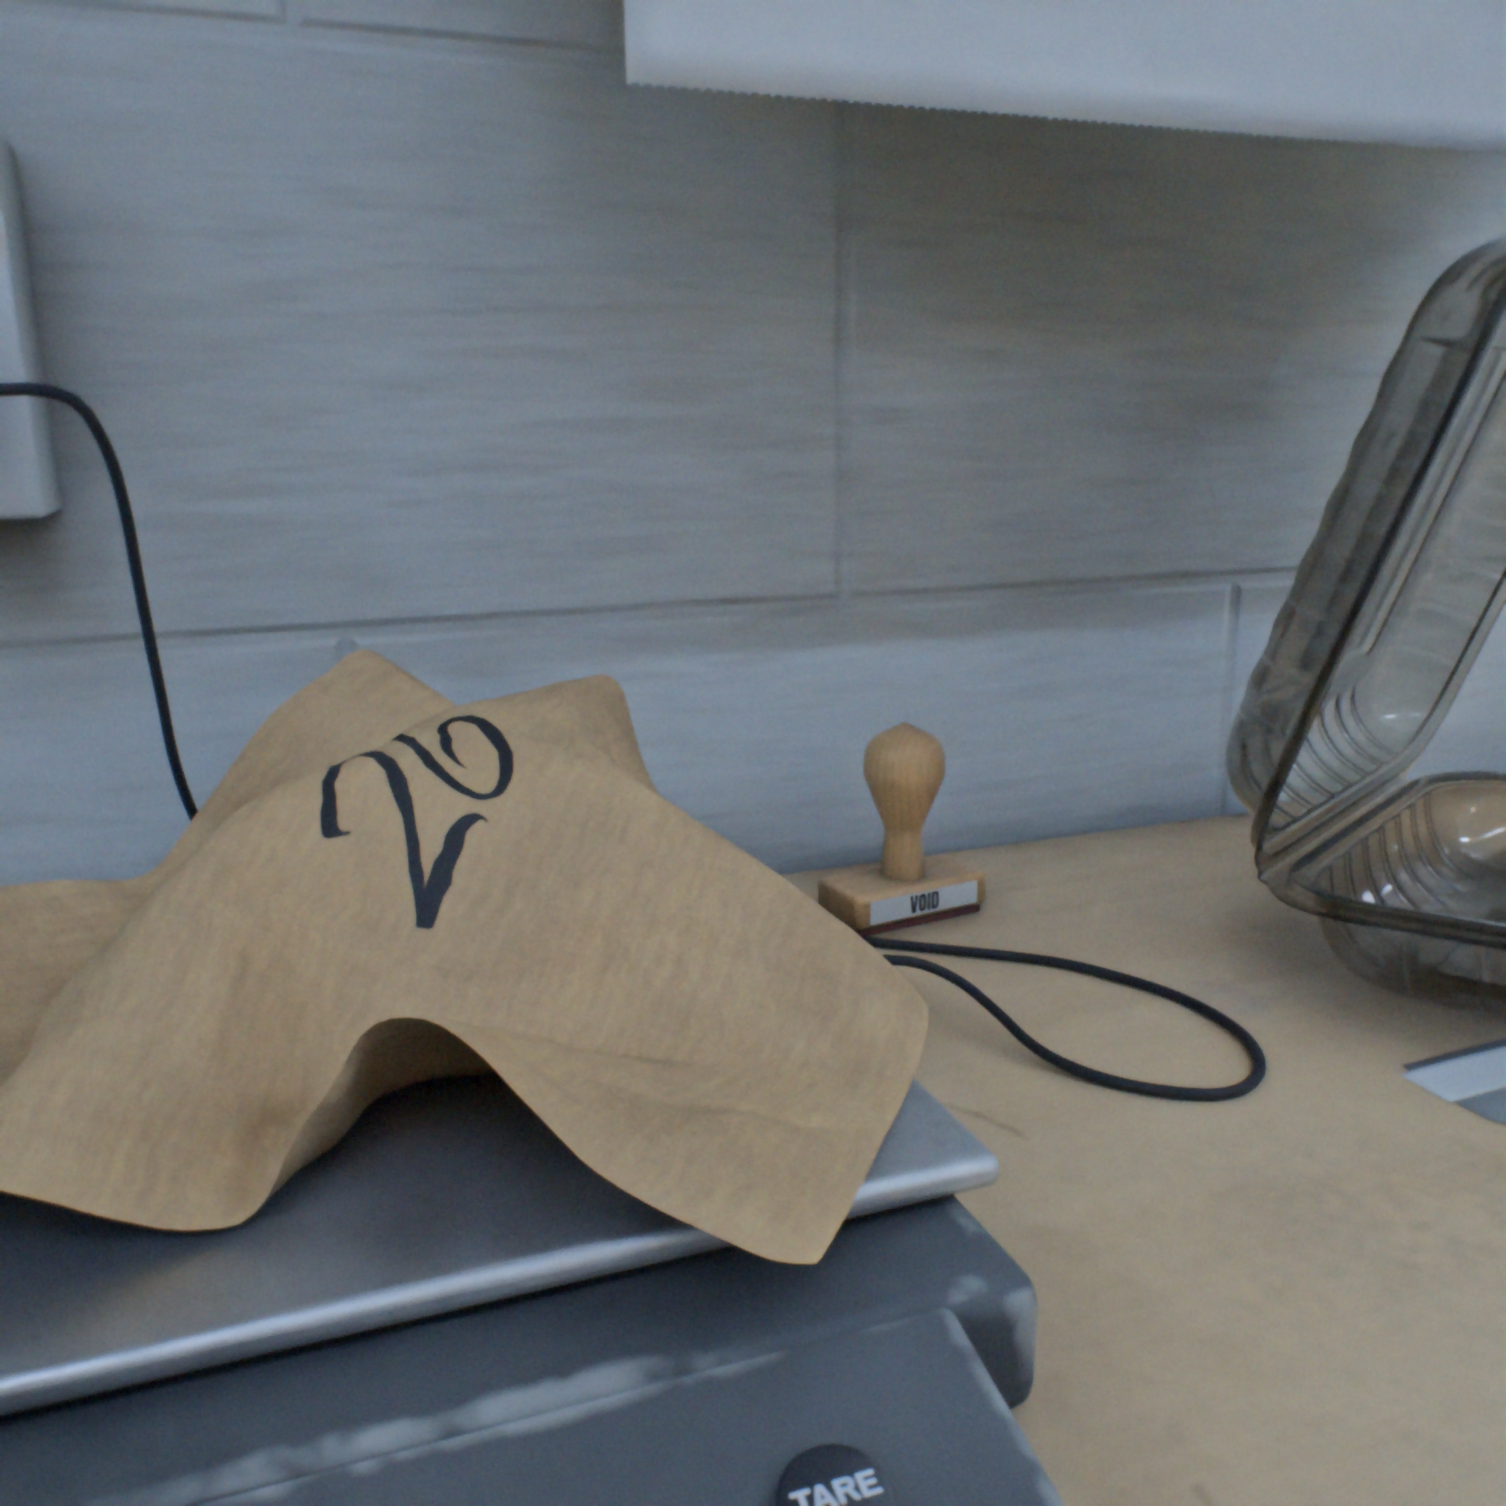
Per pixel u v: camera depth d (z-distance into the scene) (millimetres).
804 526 544
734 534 534
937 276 540
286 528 475
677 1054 305
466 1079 298
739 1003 317
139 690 469
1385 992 442
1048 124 542
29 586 450
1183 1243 307
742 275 512
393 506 486
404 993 300
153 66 430
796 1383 217
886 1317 233
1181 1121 361
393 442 481
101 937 355
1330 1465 241
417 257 470
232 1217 241
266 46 440
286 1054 275
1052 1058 390
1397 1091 376
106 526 454
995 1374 241
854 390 538
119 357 445
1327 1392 259
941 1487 203
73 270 434
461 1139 272
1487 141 417
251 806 307
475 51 462
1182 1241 308
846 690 567
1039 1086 382
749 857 342
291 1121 269
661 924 322
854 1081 291
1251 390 606
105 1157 236
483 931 310
